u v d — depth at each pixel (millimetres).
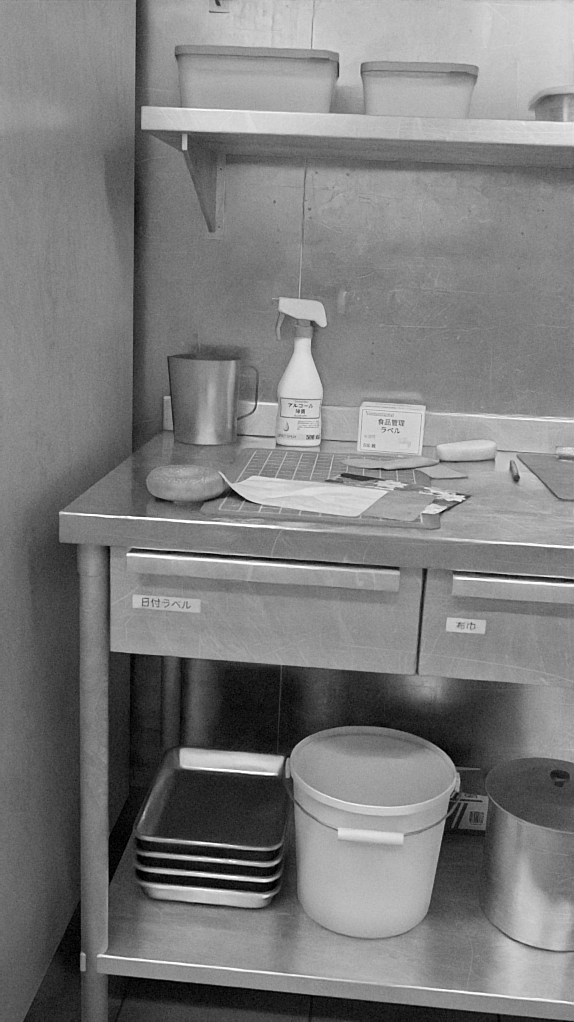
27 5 1134
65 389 1371
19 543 1227
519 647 1240
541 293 1713
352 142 1446
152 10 1658
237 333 1774
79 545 1262
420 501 1338
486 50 1629
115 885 1564
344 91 1663
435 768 1565
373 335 1755
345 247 1723
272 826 1602
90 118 1403
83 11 1340
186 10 1653
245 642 1269
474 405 1769
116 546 1225
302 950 1438
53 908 1482
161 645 1280
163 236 1745
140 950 1422
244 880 1487
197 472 1335
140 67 1681
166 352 1794
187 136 1435
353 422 1775
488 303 1725
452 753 1934
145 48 1673
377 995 1383
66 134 1303
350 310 1748
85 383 1466
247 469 1500
